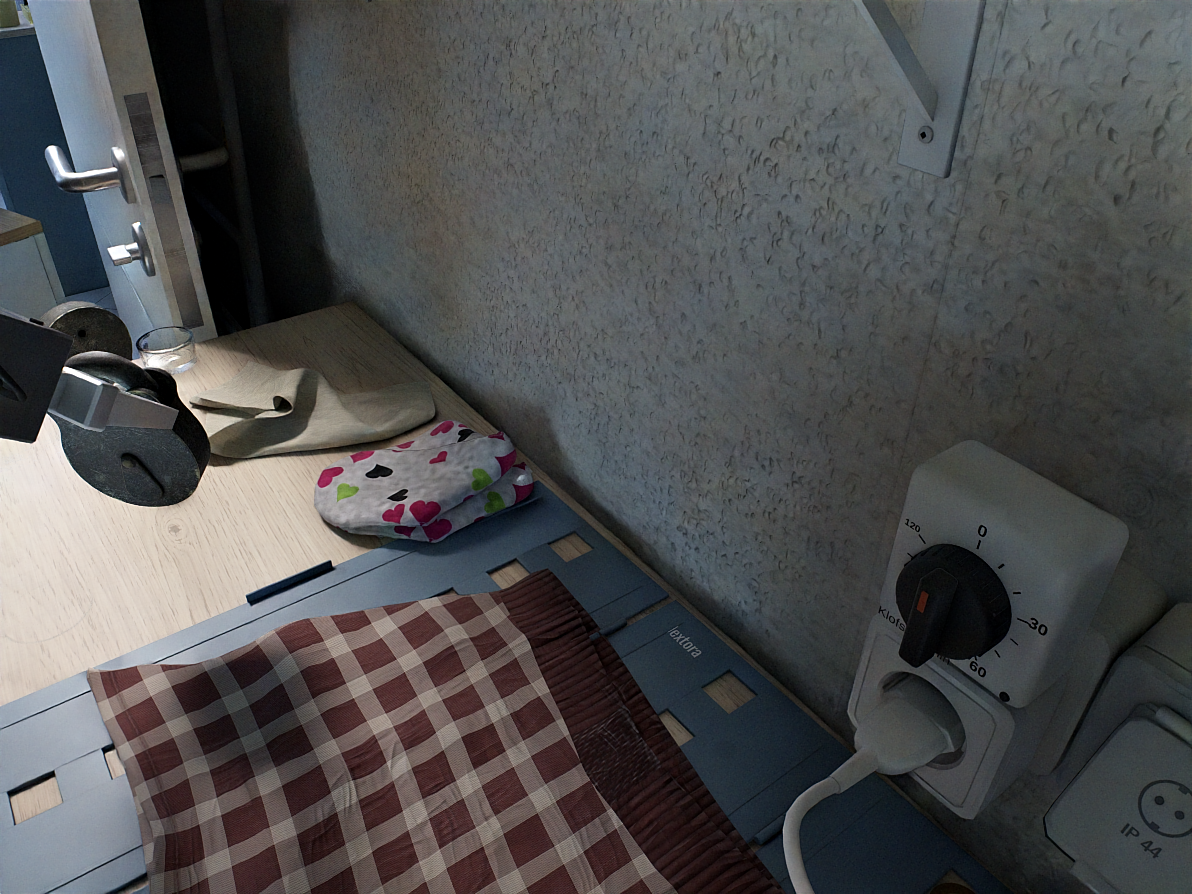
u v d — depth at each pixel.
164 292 0.875
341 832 0.435
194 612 0.574
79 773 0.468
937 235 0.362
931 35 0.329
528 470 0.657
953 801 0.340
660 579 0.606
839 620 0.493
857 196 0.388
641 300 0.548
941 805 0.471
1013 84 0.314
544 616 0.560
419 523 0.616
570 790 0.457
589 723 0.493
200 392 0.788
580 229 0.578
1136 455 0.321
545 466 0.737
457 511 0.632
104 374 0.456
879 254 0.389
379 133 0.795
